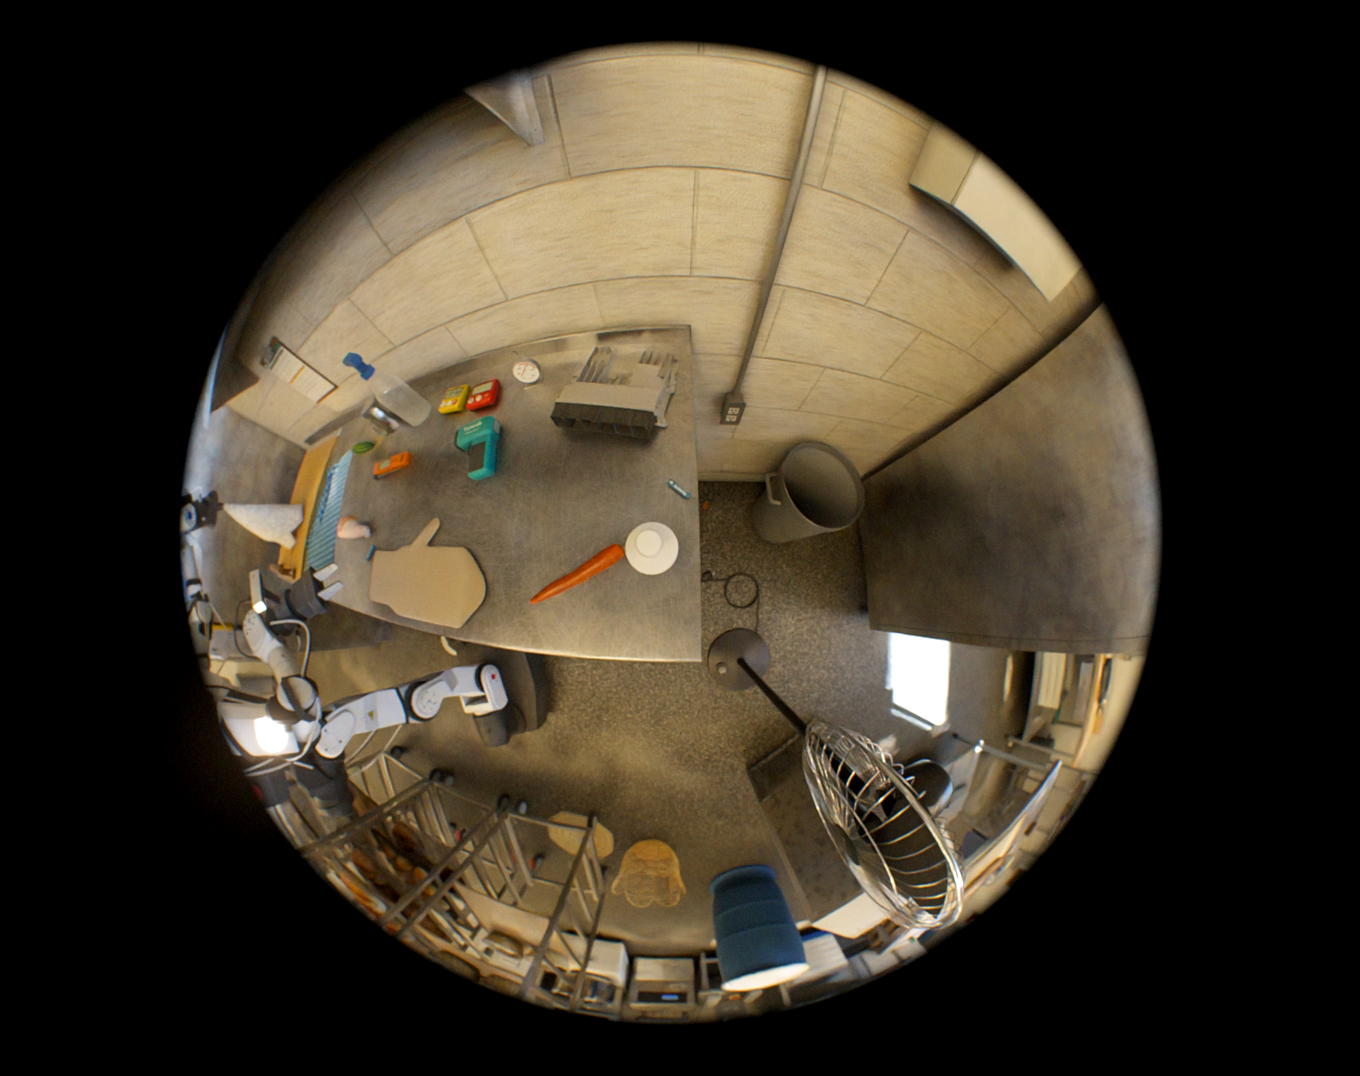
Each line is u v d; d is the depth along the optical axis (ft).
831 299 1.193
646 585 1.177
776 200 0.653
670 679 3.681
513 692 3.105
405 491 1.326
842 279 1.027
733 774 3.249
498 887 2.132
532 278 1.081
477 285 1.012
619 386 1.292
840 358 1.688
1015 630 1.112
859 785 0.822
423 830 1.690
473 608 1.119
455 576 1.156
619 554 1.132
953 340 1.115
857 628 3.785
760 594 3.972
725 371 2.014
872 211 0.537
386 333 1.039
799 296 1.229
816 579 4.008
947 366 1.383
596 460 1.331
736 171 0.531
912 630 2.518
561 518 1.257
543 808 3.020
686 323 1.545
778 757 3.204
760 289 1.229
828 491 3.306
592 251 0.981
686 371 1.478
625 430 1.344
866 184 0.399
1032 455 0.965
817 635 3.788
